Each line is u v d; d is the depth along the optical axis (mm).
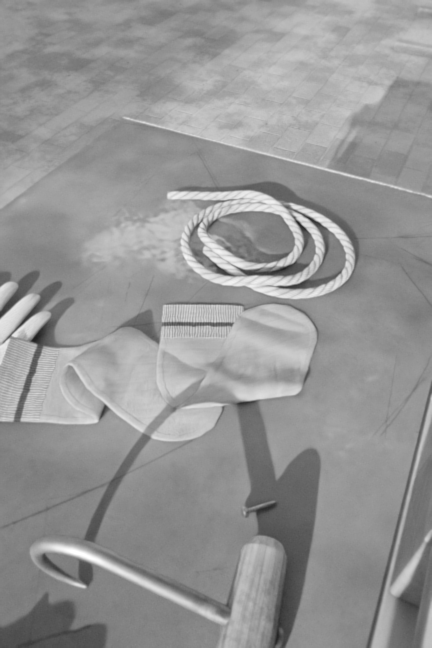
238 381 496
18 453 451
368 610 377
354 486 442
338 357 538
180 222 683
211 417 480
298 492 436
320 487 440
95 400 483
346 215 708
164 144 820
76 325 554
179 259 633
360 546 408
